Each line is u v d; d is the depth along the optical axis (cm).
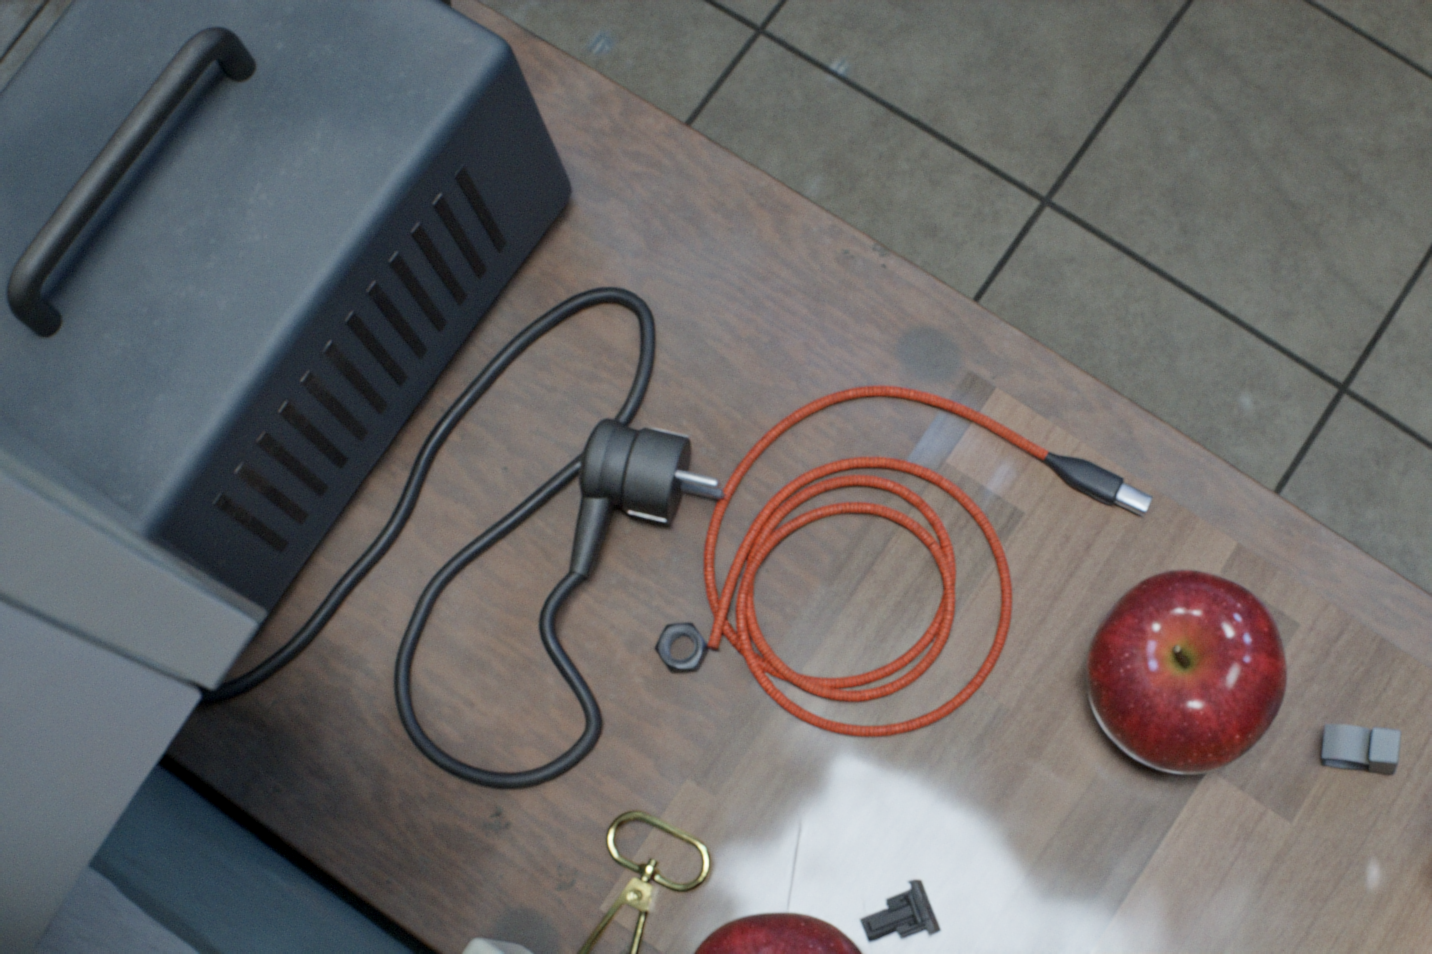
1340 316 172.1
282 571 75.0
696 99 174.7
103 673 32.9
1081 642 77.6
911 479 78.5
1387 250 173.2
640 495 75.2
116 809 36.4
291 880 72.6
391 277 68.8
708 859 75.4
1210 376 171.1
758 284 79.8
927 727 77.0
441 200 68.5
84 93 65.9
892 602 77.7
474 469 78.5
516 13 176.0
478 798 76.5
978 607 77.7
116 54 66.1
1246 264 172.8
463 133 67.0
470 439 78.7
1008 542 78.1
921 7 176.4
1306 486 169.7
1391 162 174.5
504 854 76.2
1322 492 169.6
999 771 76.7
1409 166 174.5
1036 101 175.0
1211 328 171.8
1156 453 78.9
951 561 77.5
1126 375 171.0
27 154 65.5
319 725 76.9
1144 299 172.2
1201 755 70.9
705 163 80.6
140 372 64.2
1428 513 169.5
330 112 65.7
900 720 77.0
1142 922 75.9
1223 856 76.3
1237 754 71.7
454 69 66.0
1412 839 76.5
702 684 77.3
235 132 65.6
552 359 79.3
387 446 78.7
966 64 175.5
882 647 77.4
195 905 55.6
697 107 174.8
